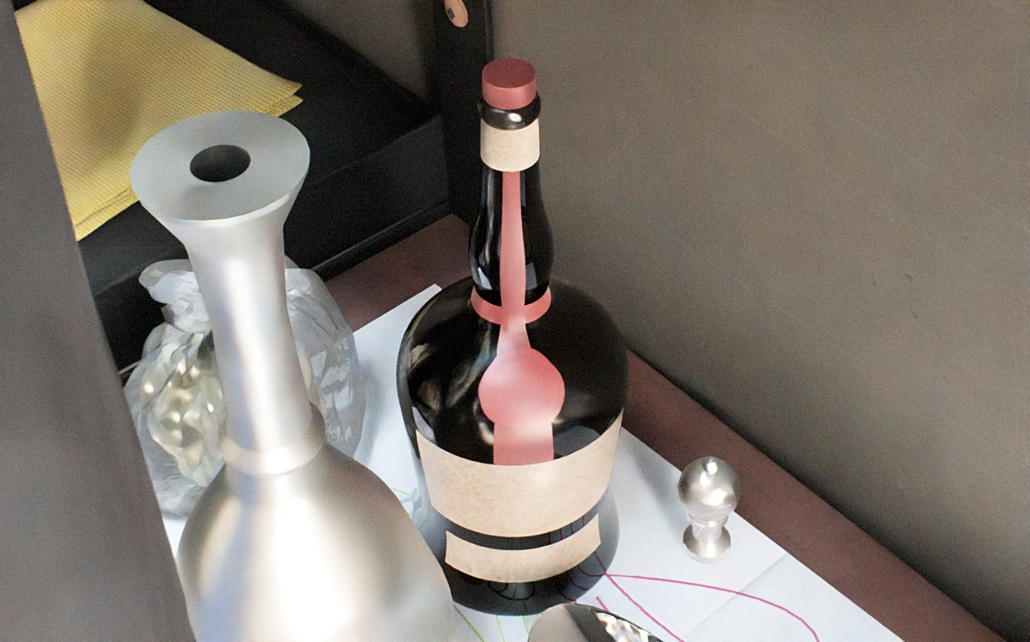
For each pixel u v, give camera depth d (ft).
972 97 1.295
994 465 1.466
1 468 0.302
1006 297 1.362
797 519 1.644
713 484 1.543
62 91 2.025
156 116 1.974
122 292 1.766
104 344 0.416
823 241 1.518
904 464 1.568
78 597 0.342
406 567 1.297
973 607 1.580
